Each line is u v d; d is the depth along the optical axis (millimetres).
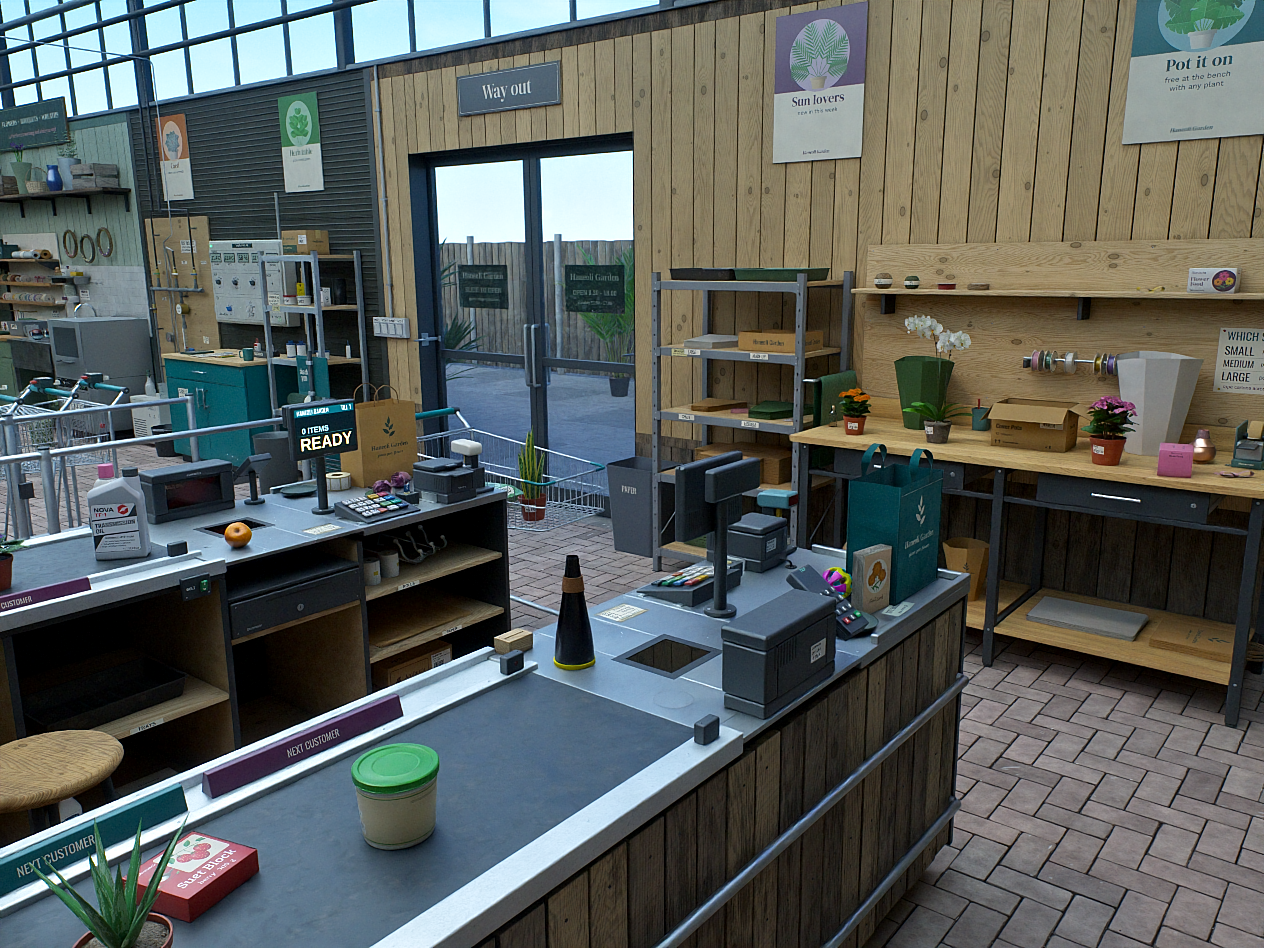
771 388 5466
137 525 2897
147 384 9281
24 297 10982
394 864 1443
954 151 4640
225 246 8356
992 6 4433
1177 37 4017
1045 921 2637
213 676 2996
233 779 1661
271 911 1344
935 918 2647
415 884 1397
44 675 3095
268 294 8087
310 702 3582
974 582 4463
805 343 4856
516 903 1371
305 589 3095
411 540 3715
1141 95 4127
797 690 1960
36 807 2087
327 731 1797
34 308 11142
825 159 5042
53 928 1319
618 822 1535
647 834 1611
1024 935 2584
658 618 2401
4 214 11233
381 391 7610
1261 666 4138
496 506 3743
